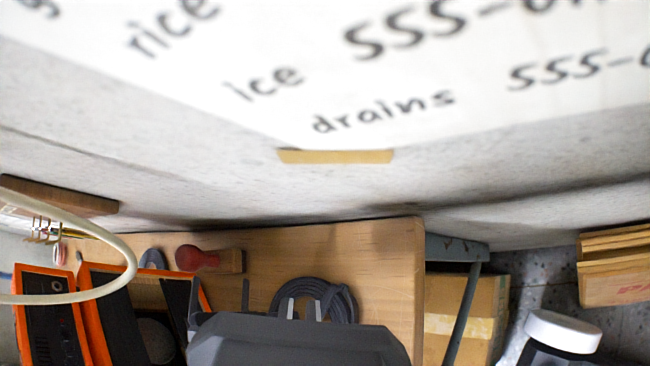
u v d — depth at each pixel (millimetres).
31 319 244
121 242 187
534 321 728
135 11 64
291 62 87
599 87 87
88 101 105
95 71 87
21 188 213
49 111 109
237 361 158
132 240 584
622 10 55
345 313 309
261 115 117
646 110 99
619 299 631
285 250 374
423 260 306
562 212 314
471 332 787
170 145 149
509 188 216
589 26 63
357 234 329
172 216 364
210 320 194
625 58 71
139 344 312
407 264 296
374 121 121
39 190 226
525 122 116
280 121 122
